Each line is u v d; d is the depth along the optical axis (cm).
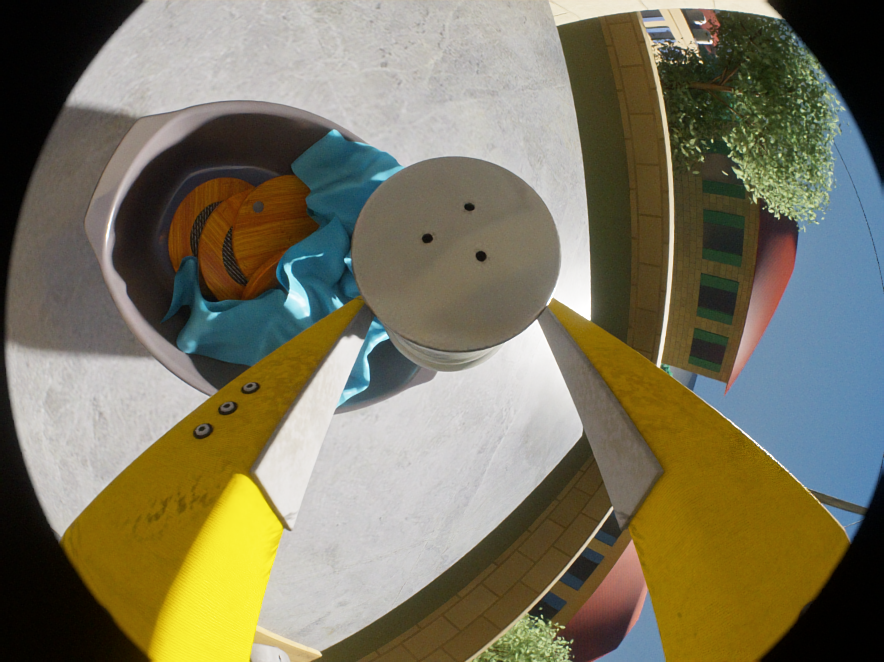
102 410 16.0
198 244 19.9
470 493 57.6
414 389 42.1
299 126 19.3
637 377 5.3
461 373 47.5
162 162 14.2
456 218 7.0
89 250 13.4
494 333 7.2
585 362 6.0
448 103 34.4
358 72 26.0
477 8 31.8
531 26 39.4
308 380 5.3
